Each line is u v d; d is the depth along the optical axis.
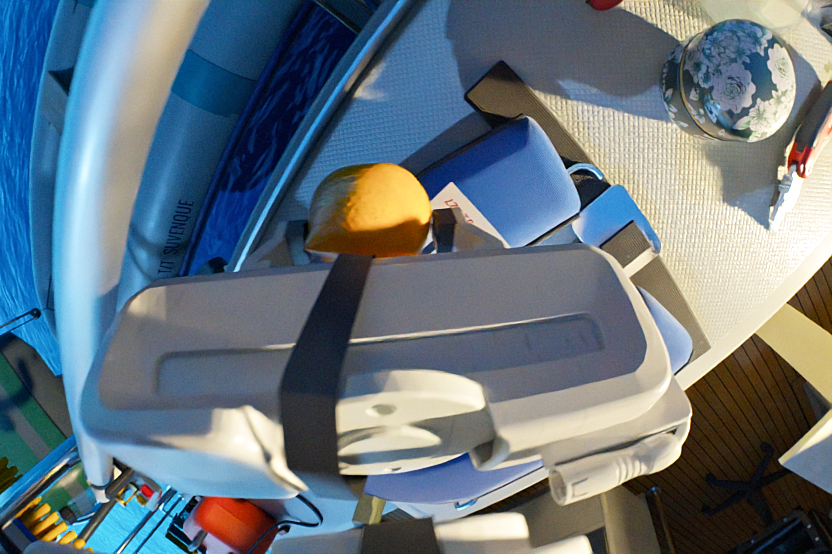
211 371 0.090
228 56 0.894
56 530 0.198
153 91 0.071
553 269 0.120
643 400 0.082
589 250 0.128
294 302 0.107
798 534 0.785
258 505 0.938
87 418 0.064
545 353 0.096
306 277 0.116
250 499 0.935
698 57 0.151
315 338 0.083
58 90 1.029
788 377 1.076
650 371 0.087
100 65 0.057
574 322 0.105
